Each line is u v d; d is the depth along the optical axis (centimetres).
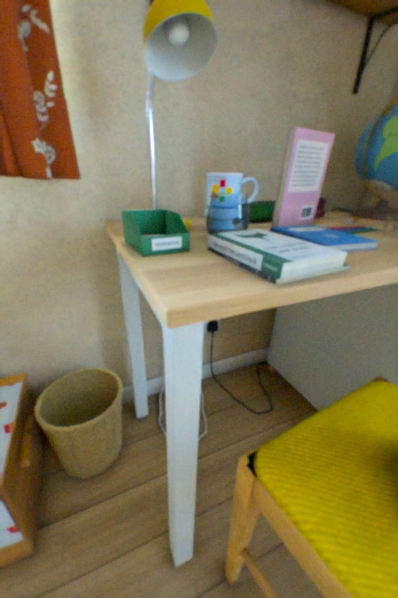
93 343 90.4
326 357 91.8
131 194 74.7
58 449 73.9
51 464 84.7
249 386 116.3
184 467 47.0
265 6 68.6
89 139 65.6
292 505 36.6
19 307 75.9
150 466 84.4
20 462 63.8
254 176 87.8
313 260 34.5
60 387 83.4
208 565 64.3
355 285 37.3
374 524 34.4
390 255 46.6
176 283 32.7
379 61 88.3
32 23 47.2
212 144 77.9
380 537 33.1
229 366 123.4
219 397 110.1
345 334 83.4
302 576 63.0
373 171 79.2
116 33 59.5
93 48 59.0
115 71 62.2
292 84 80.0
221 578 62.3
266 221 78.1
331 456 42.2
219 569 63.7
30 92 48.0
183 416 40.8
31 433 70.5
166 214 51.5
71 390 86.6
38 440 83.8
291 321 104.7
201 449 89.7
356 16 78.9
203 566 64.1
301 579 62.5
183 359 35.5
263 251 36.9
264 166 87.7
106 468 83.2
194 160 77.7
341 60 83.0
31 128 49.7
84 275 79.1
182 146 74.8
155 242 42.3
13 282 72.5
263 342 128.3
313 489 37.9
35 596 58.7
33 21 47.0
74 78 59.9
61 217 70.3
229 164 82.6
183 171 77.8
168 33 44.0
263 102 78.8
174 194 79.5
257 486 40.8
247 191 89.1
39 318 79.4
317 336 93.8
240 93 75.2
